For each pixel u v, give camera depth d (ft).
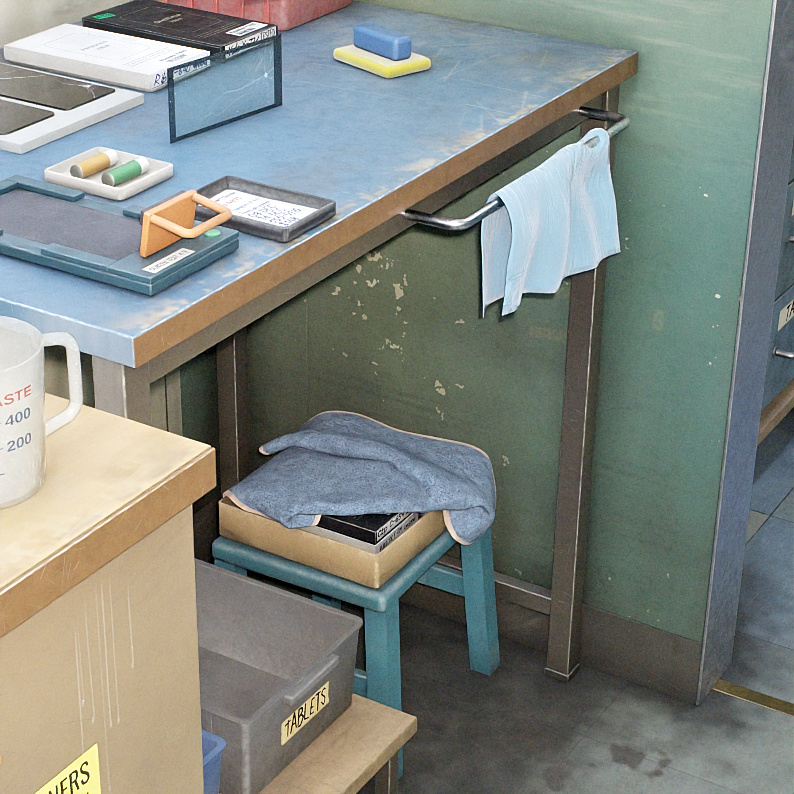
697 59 6.354
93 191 5.082
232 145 5.479
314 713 6.411
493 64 6.250
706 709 7.411
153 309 4.428
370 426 7.245
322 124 5.663
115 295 4.497
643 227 6.719
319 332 7.715
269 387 7.982
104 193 5.063
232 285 4.586
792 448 9.379
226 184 5.126
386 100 5.884
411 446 7.165
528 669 7.634
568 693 7.491
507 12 6.668
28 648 3.773
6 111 5.598
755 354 6.893
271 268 4.722
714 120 6.409
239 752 6.077
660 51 6.415
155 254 4.586
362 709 6.667
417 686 7.516
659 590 7.316
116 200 5.061
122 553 3.979
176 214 4.598
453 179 5.465
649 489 7.153
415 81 6.066
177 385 7.775
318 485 6.820
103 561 3.833
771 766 7.095
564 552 7.301
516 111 5.808
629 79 6.518
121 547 3.877
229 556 6.902
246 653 6.871
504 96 5.941
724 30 6.262
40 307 4.427
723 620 7.419
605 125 6.472
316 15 6.693
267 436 8.101
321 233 4.891
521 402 7.311
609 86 6.281
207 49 6.207
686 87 6.416
